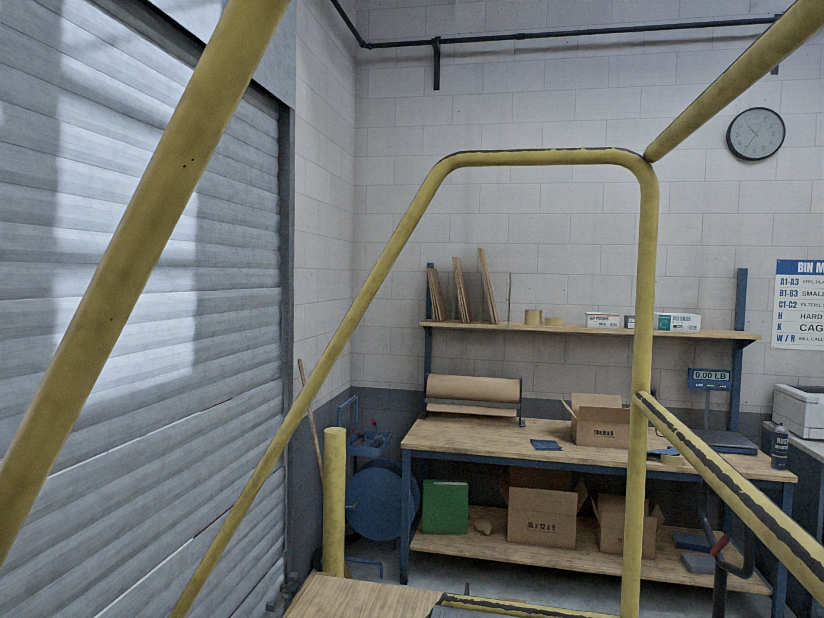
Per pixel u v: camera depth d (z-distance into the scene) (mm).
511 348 3635
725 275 3346
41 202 1251
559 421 3561
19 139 1193
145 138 1608
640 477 828
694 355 3409
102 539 1444
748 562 1320
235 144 2117
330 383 3447
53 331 1287
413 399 3792
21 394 1203
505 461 2954
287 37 2379
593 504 3236
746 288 3278
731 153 3300
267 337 2398
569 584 3144
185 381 1806
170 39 1706
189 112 289
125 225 301
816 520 2730
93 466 1406
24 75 1215
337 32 3354
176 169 295
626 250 3453
